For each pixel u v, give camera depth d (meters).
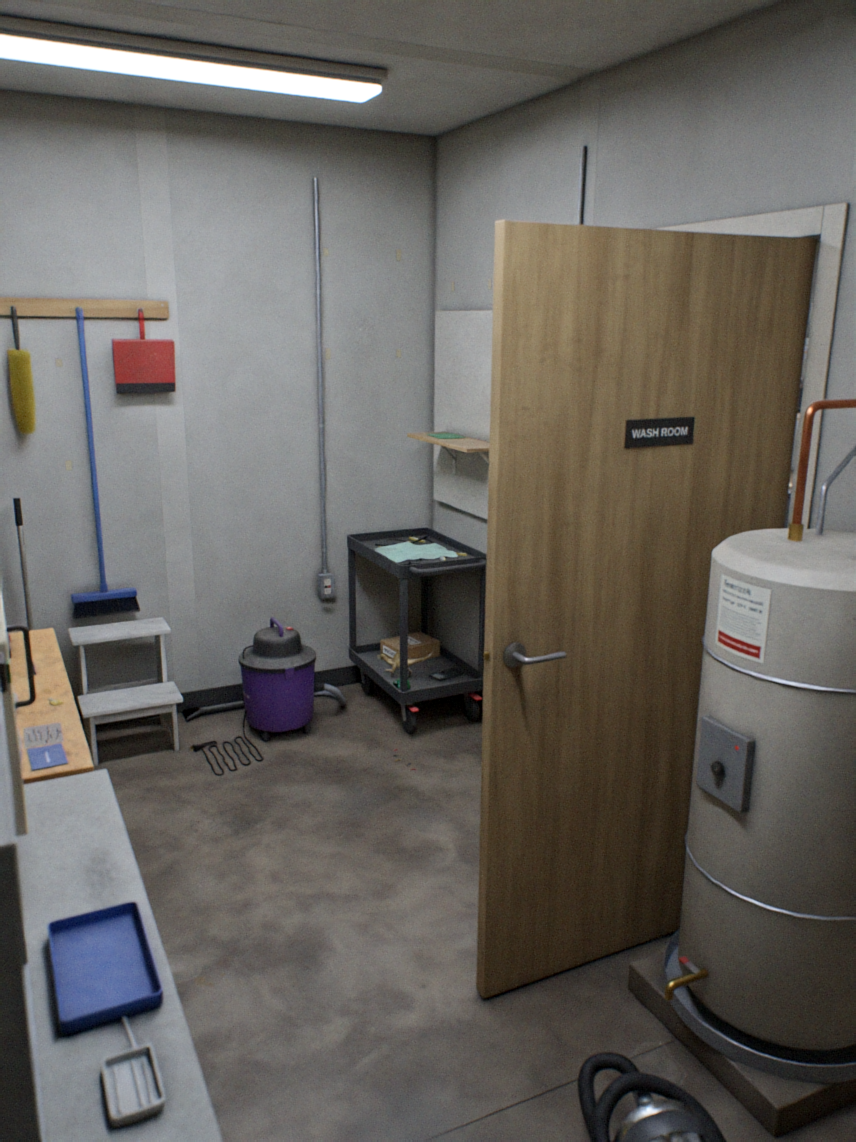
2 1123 0.796
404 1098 2.255
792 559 2.069
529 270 2.101
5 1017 0.775
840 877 2.105
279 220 4.094
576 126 3.352
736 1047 2.256
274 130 3.999
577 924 2.661
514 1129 2.173
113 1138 1.075
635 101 3.057
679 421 2.396
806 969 2.172
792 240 2.424
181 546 4.245
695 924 2.360
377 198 4.259
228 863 3.211
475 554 4.264
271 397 4.263
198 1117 1.102
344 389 4.405
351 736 4.193
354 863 3.215
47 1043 1.213
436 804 3.609
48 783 1.881
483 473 4.170
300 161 4.075
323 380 4.350
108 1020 1.241
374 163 4.216
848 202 2.378
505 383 2.142
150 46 2.849
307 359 4.294
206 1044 2.417
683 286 2.303
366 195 4.234
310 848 3.304
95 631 4.029
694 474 2.463
